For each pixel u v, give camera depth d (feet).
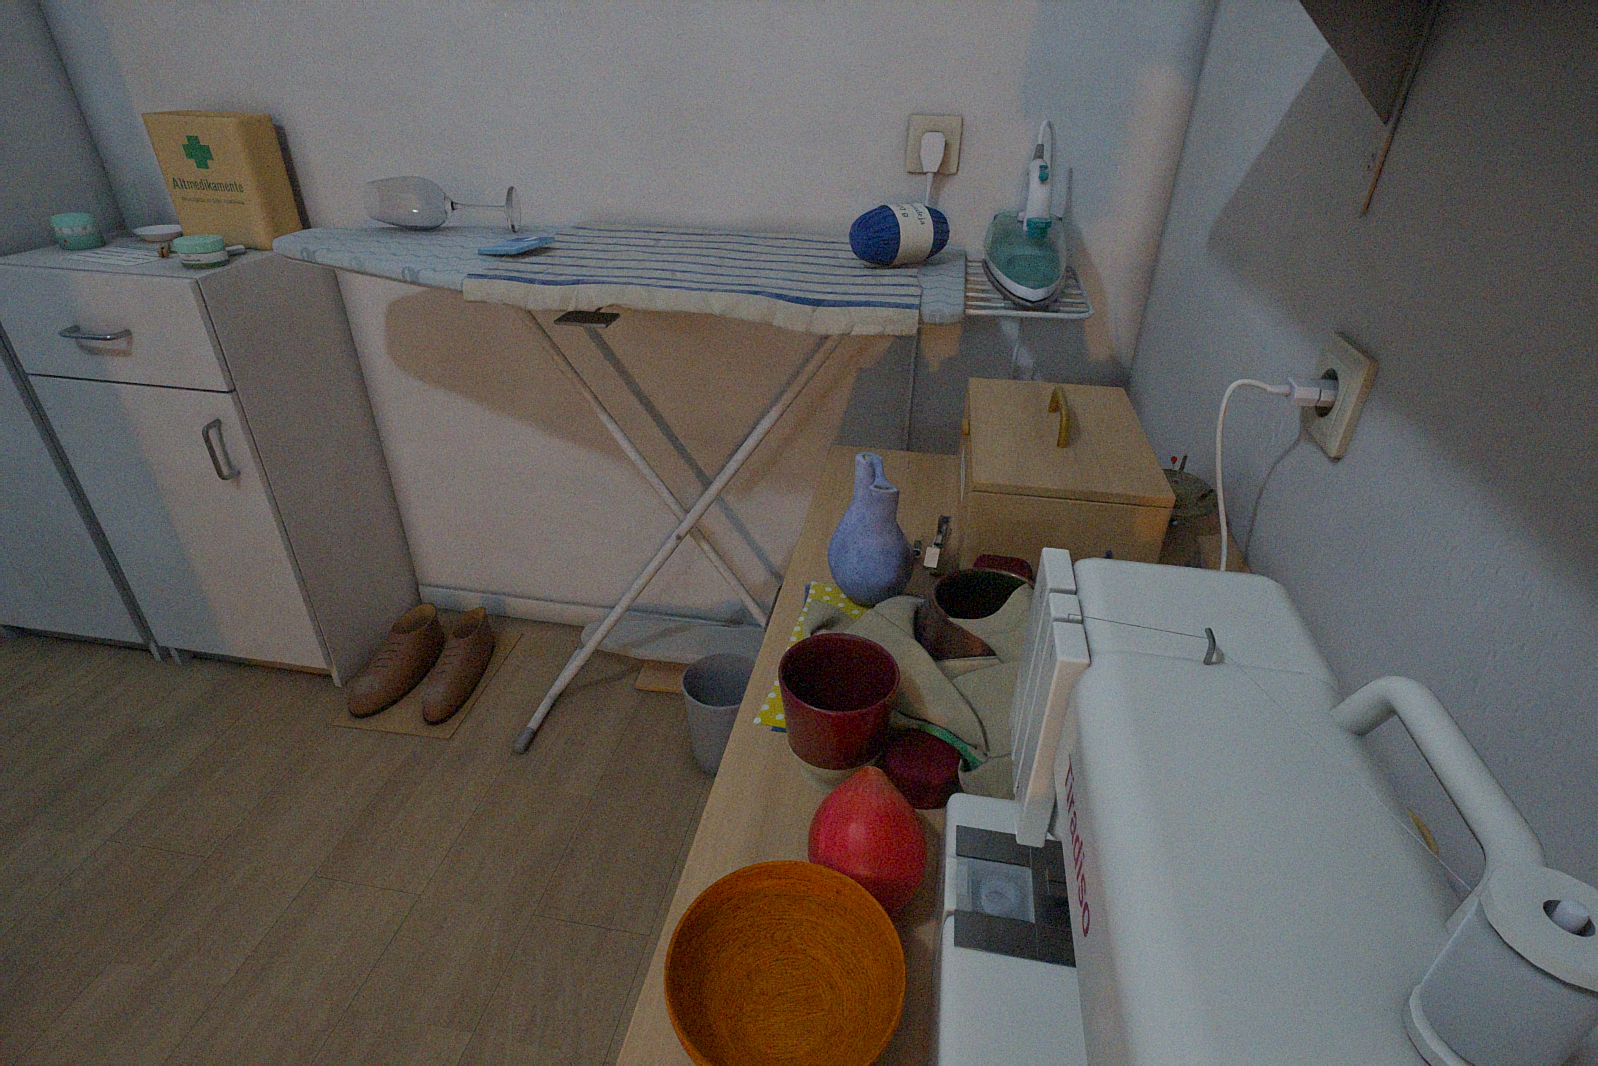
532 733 5.366
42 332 4.640
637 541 5.965
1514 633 1.517
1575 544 1.401
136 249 4.826
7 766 5.153
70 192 5.059
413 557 6.424
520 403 5.562
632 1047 1.411
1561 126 1.543
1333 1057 0.609
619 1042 3.794
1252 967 0.667
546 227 4.634
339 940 4.200
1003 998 1.243
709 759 5.059
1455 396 1.760
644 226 4.622
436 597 6.540
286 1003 3.930
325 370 5.319
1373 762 0.867
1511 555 1.546
